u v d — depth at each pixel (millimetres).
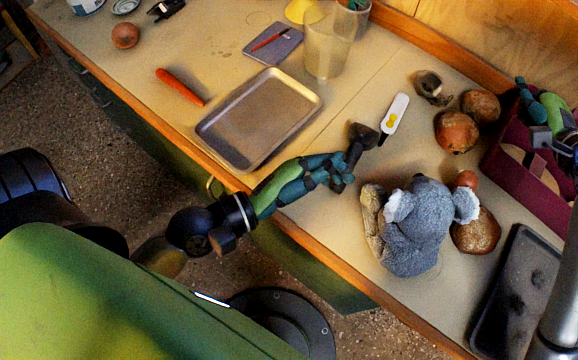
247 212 442
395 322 1332
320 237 611
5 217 159
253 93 742
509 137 668
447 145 673
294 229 616
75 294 108
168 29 842
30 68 1934
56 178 212
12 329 100
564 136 362
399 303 562
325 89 755
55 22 882
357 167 672
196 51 803
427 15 751
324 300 1240
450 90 769
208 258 1433
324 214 630
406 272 542
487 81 754
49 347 99
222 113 716
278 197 450
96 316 105
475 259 595
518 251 597
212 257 1436
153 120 714
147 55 800
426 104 746
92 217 1495
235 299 1319
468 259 595
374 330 1319
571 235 330
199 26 845
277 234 869
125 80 764
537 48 608
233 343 117
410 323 559
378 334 1311
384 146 694
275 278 1405
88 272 113
